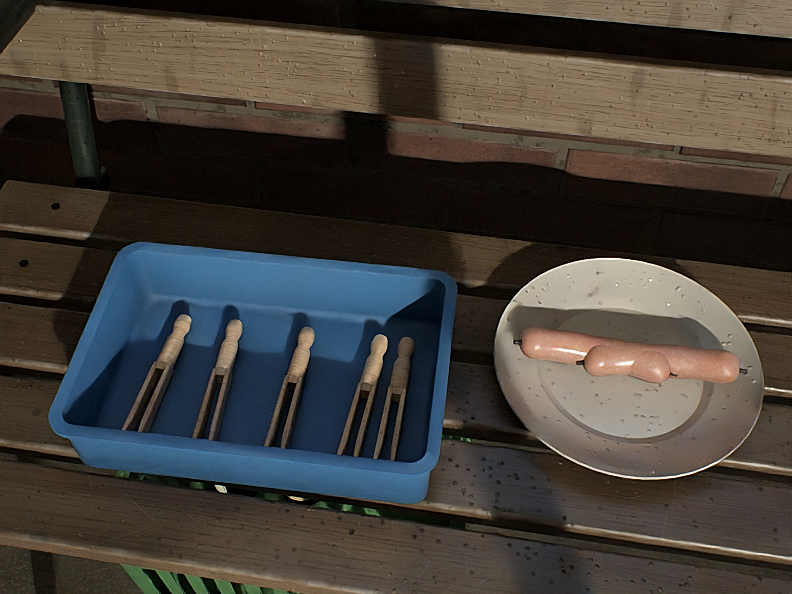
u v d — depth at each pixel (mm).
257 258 687
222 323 719
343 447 635
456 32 852
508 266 760
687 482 635
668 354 667
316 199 1058
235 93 746
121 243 785
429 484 634
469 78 706
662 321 716
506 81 703
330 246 775
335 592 593
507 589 587
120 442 589
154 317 723
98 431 593
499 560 599
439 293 684
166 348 687
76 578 1035
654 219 999
